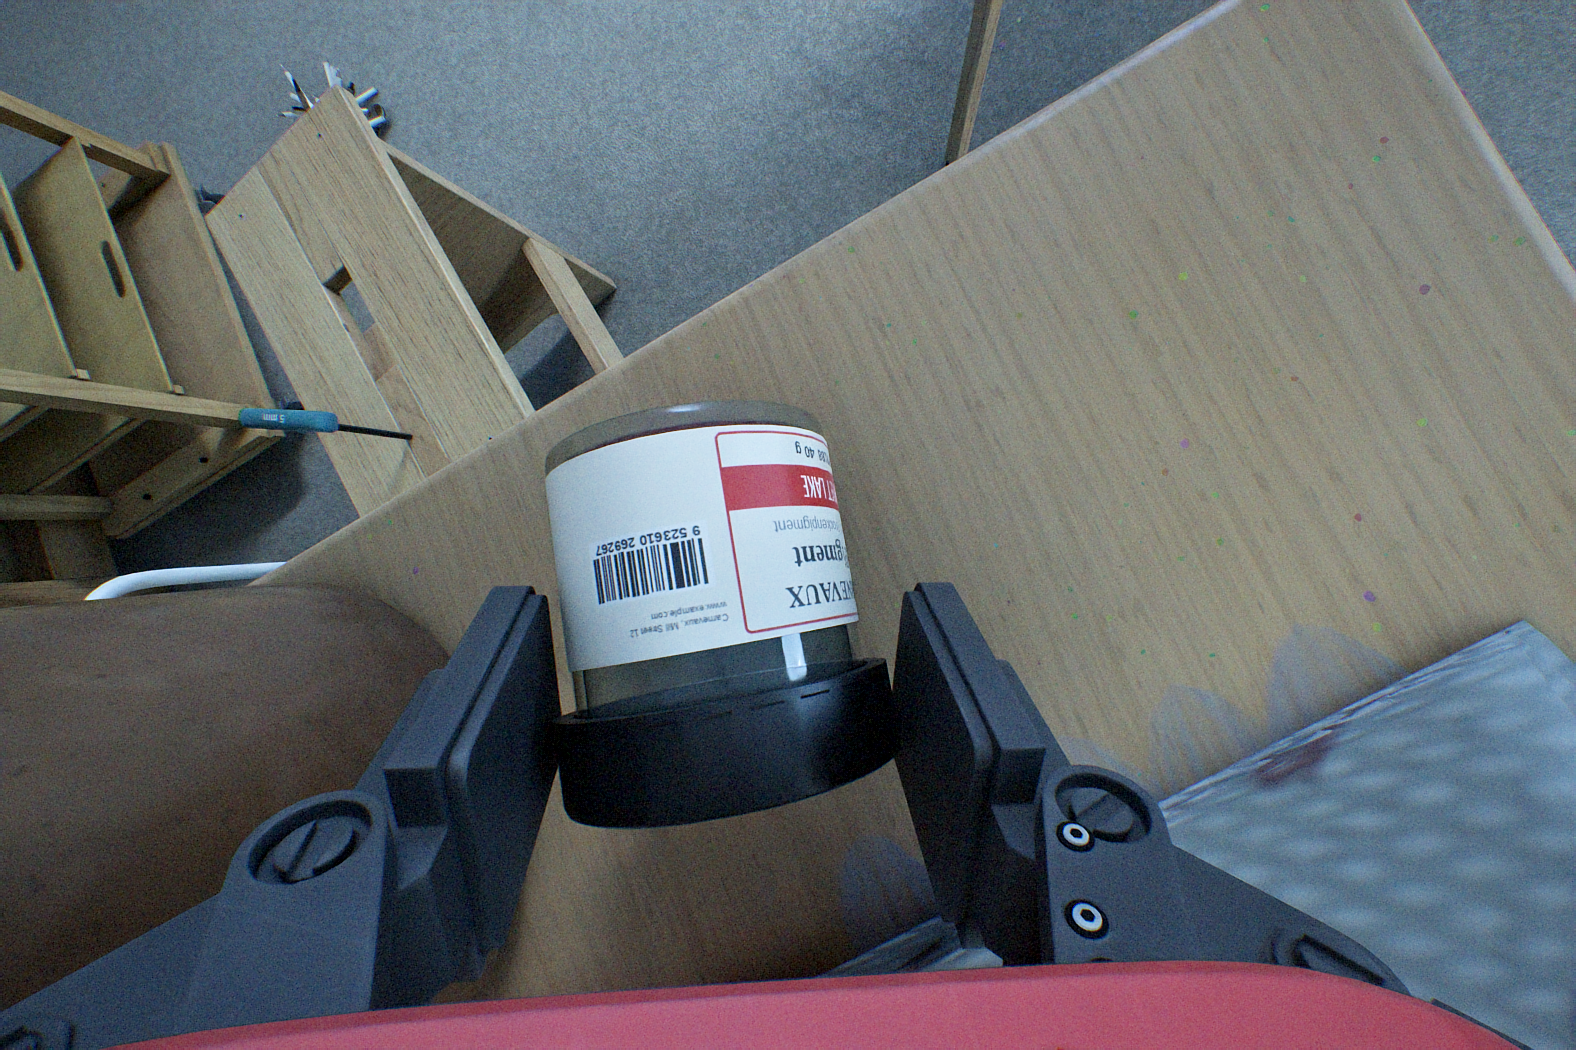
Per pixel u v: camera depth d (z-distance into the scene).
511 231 0.886
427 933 0.072
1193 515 0.121
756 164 1.055
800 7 1.037
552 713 0.111
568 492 0.103
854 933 0.137
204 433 1.190
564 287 0.912
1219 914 0.069
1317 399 0.116
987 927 0.081
